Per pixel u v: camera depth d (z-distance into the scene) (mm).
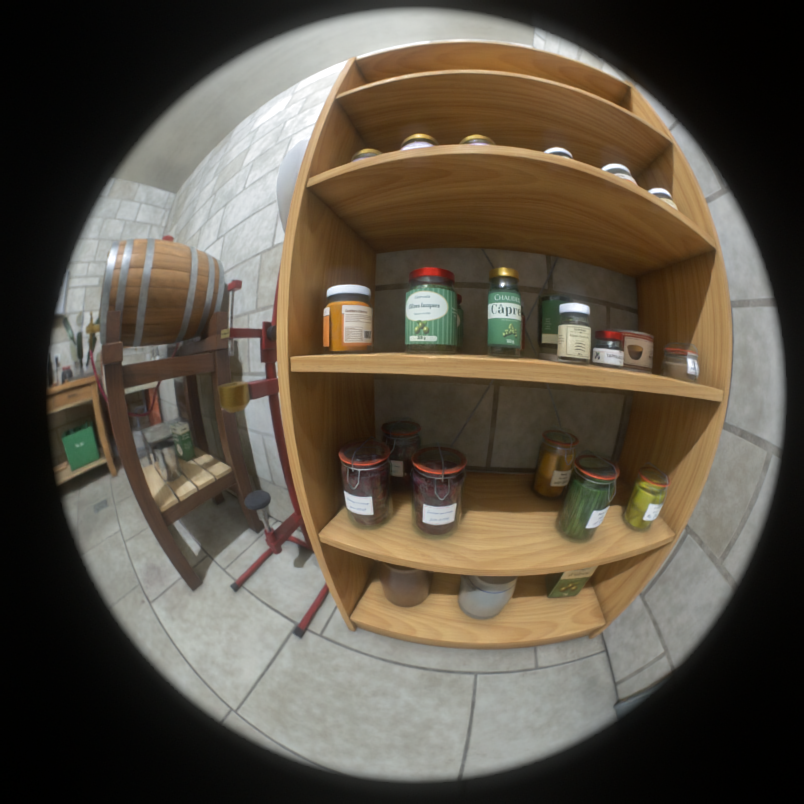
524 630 354
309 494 336
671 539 190
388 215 354
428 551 331
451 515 349
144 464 873
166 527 327
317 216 282
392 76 199
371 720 145
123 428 233
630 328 438
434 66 160
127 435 246
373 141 336
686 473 210
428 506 343
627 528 277
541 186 212
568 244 364
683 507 192
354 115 236
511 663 306
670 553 198
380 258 567
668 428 295
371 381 599
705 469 155
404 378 619
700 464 172
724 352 117
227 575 491
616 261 349
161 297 351
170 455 481
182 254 389
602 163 237
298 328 298
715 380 148
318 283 329
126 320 242
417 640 413
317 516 354
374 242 474
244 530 769
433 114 247
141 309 286
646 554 256
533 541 327
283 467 658
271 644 306
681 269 196
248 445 843
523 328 403
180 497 428
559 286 477
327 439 398
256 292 685
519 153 163
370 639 424
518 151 162
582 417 525
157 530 285
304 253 278
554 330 347
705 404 177
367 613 447
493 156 176
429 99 201
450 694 237
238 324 733
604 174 134
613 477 259
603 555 242
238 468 727
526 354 535
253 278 677
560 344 279
